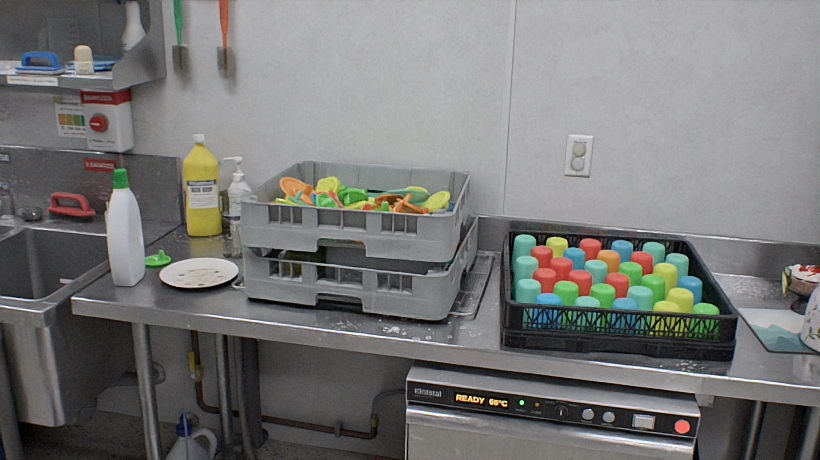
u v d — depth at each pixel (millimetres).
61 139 2427
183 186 2385
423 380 1660
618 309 1622
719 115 1982
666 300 1737
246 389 2474
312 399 2533
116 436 2767
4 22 2339
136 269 1932
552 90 2054
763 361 1629
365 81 2156
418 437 1712
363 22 2104
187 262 2052
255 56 2201
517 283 1760
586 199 2127
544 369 1643
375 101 2168
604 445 1585
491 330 1745
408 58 2109
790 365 1614
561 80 2040
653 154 2050
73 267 2333
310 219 1749
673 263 1920
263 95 2234
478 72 2081
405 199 1873
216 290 1918
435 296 1739
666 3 1924
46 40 2328
